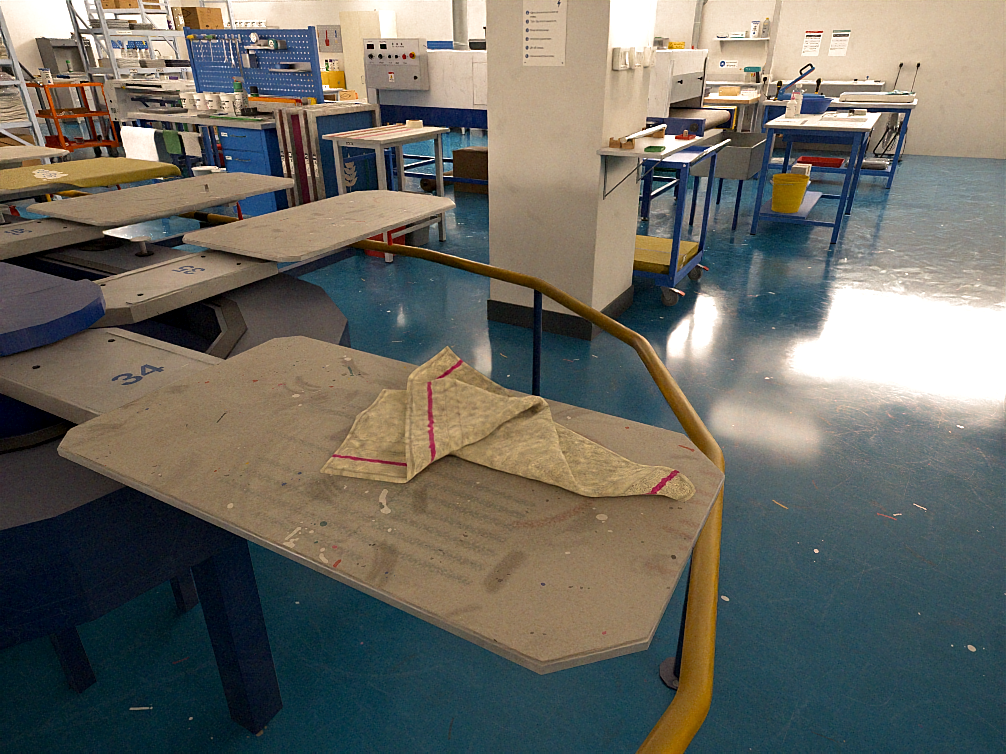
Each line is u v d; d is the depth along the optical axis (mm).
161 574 1079
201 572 1296
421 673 1616
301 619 1768
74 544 961
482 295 4052
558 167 3147
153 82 7045
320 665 1638
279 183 2691
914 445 2528
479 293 4085
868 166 6958
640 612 657
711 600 971
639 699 1552
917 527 2103
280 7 12968
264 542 759
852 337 3453
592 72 2900
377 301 3959
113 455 912
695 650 887
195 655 1669
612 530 767
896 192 6741
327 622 1759
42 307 1363
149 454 913
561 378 3038
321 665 1638
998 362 3178
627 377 3046
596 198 3114
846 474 2358
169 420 995
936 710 1534
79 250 2117
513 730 1483
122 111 7521
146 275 1708
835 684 1592
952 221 5643
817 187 7017
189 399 1054
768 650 1677
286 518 788
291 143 4650
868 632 1731
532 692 1568
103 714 1529
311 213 2216
